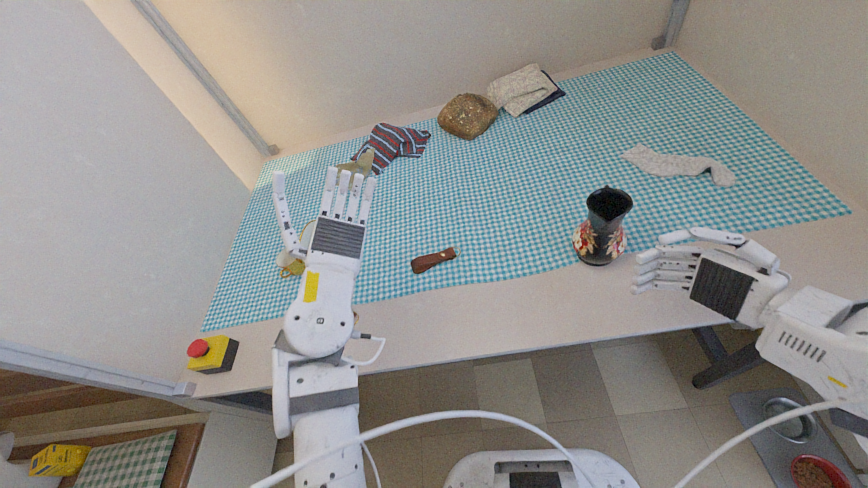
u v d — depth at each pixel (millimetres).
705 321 544
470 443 1232
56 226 582
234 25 887
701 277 431
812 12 602
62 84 633
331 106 1095
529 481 736
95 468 1005
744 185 662
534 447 1175
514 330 614
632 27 961
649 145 782
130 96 759
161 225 772
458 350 619
